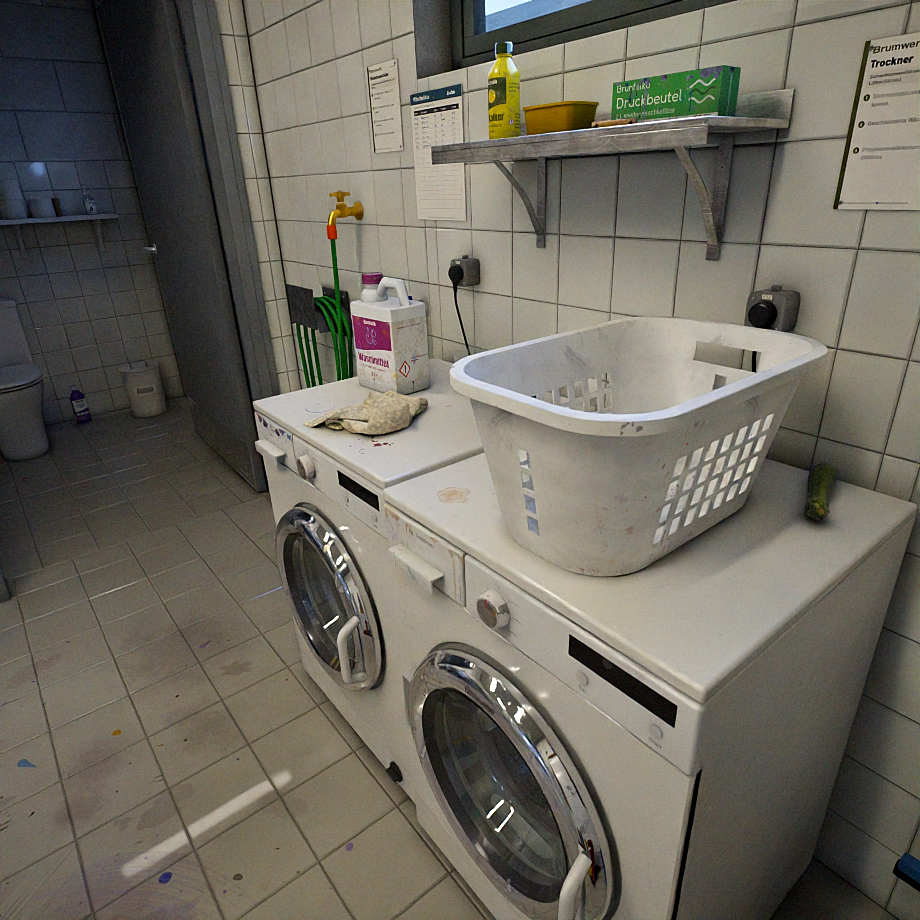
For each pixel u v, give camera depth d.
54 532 2.680
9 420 3.292
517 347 0.908
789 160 0.956
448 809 1.107
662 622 0.706
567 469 0.706
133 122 2.889
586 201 1.270
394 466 1.122
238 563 2.403
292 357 2.647
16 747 1.638
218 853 1.356
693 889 0.796
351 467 1.158
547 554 0.816
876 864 1.188
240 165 2.280
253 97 2.250
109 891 1.291
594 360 1.013
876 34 0.831
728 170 1.027
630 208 1.196
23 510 2.883
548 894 0.926
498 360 0.889
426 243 1.733
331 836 1.382
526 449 0.749
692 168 0.977
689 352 1.037
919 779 1.075
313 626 1.558
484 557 0.853
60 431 3.829
